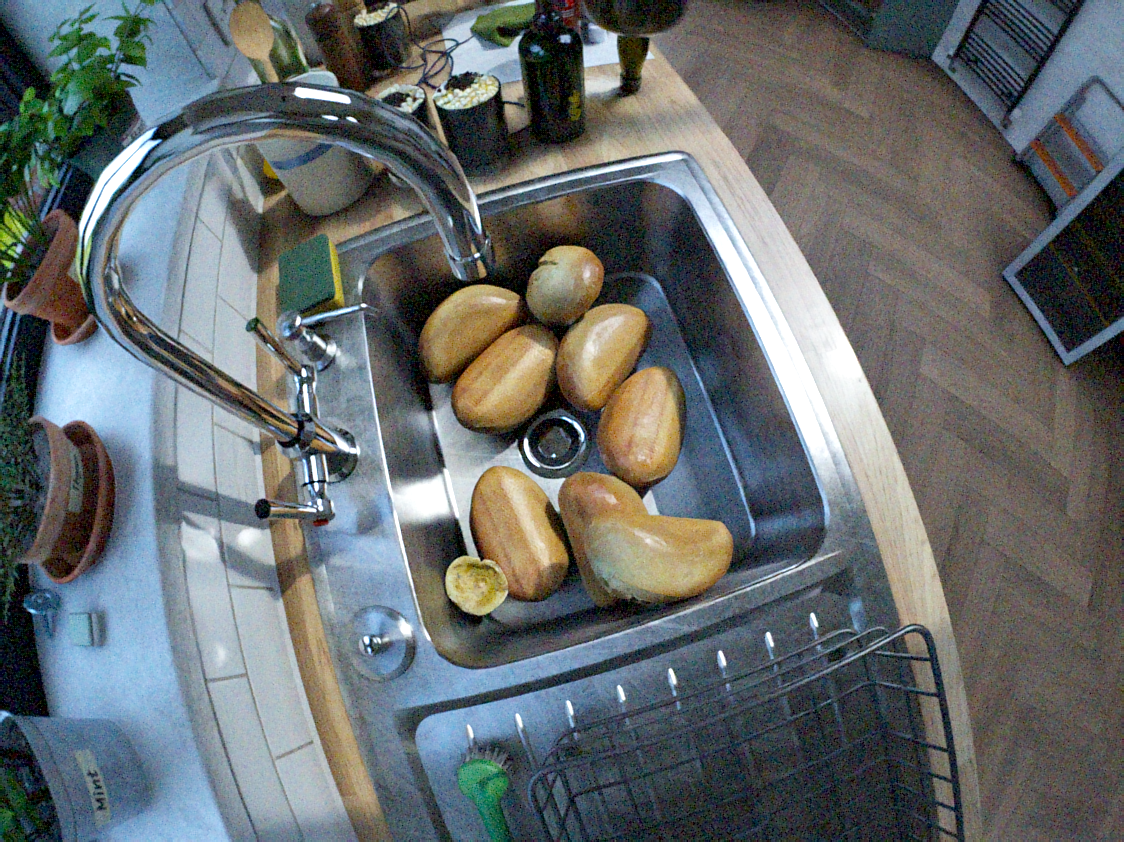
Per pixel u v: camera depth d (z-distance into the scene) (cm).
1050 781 99.7
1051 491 129.5
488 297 57.5
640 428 53.9
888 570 40.7
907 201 162.6
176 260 34.0
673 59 186.9
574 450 62.2
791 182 164.0
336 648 40.0
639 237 62.1
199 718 24.0
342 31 50.0
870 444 43.9
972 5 146.3
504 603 57.6
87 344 31.1
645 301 67.5
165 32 31.5
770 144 169.8
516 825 36.2
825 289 151.0
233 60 46.1
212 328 40.9
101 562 25.7
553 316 55.9
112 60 23.4
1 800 8.1
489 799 33.5
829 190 163.2
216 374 26.2
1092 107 113.7
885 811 32.5
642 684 39.5
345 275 50.4
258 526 42.1
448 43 63.2
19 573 24.1
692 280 57.8
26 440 20.5
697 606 40.6
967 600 122.4
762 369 48.0
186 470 33.1
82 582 25.3
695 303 59.1
